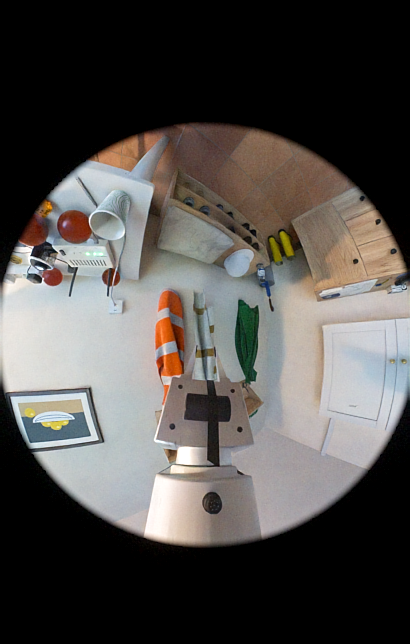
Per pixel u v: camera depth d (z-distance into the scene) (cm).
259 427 126.1
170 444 7.6
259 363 125.4
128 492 35.9
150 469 48.4
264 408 132.9
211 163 34.5
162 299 54.5
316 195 40.6
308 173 28.8
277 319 129.5
